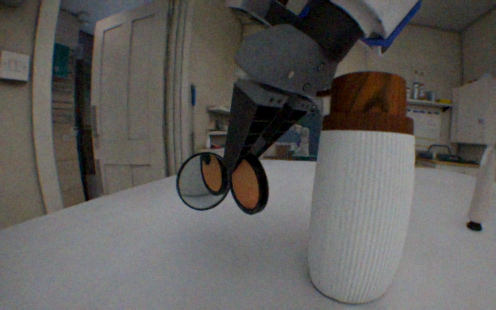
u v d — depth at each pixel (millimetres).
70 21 1177
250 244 227
